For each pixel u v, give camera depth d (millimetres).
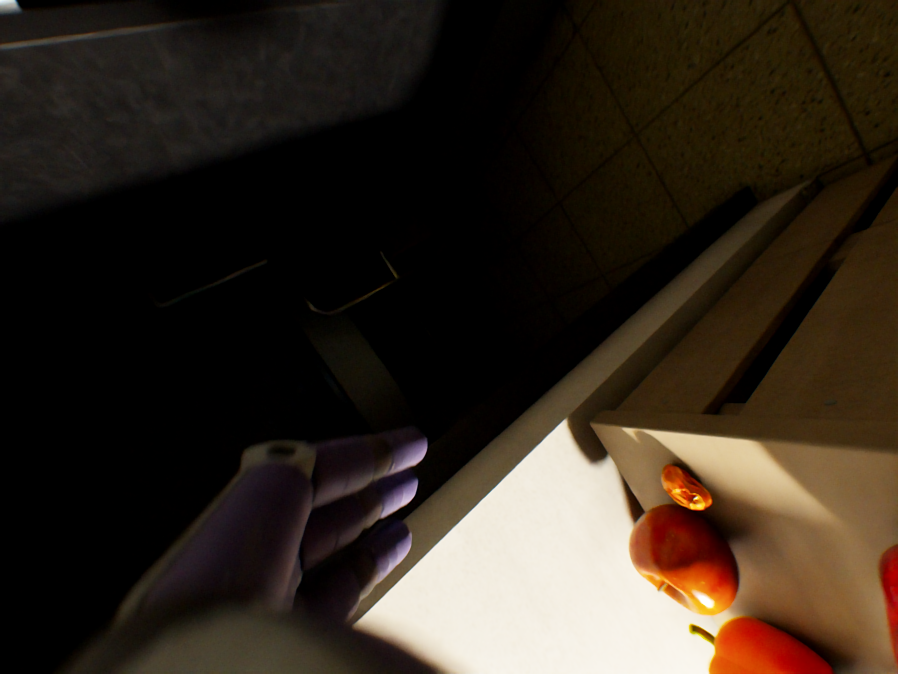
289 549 52
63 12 367
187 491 2147
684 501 243
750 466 207
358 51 589
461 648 262
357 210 1119
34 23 356
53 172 476
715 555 236
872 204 562
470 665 262
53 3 489
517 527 295
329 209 1008
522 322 1643
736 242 535
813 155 607
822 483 177
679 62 678
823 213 478
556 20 808
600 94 822
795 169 634
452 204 1555
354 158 856
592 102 846
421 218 1476
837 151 583
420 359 2803
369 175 970
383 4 539
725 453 216
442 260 1596
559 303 1358
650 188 851
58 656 1403
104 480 2008
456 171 1312
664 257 560
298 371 2490
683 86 693
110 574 1842
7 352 747
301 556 86
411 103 795
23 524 1606
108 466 2024
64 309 731
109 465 2026
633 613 328
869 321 234
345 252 2012
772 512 213
